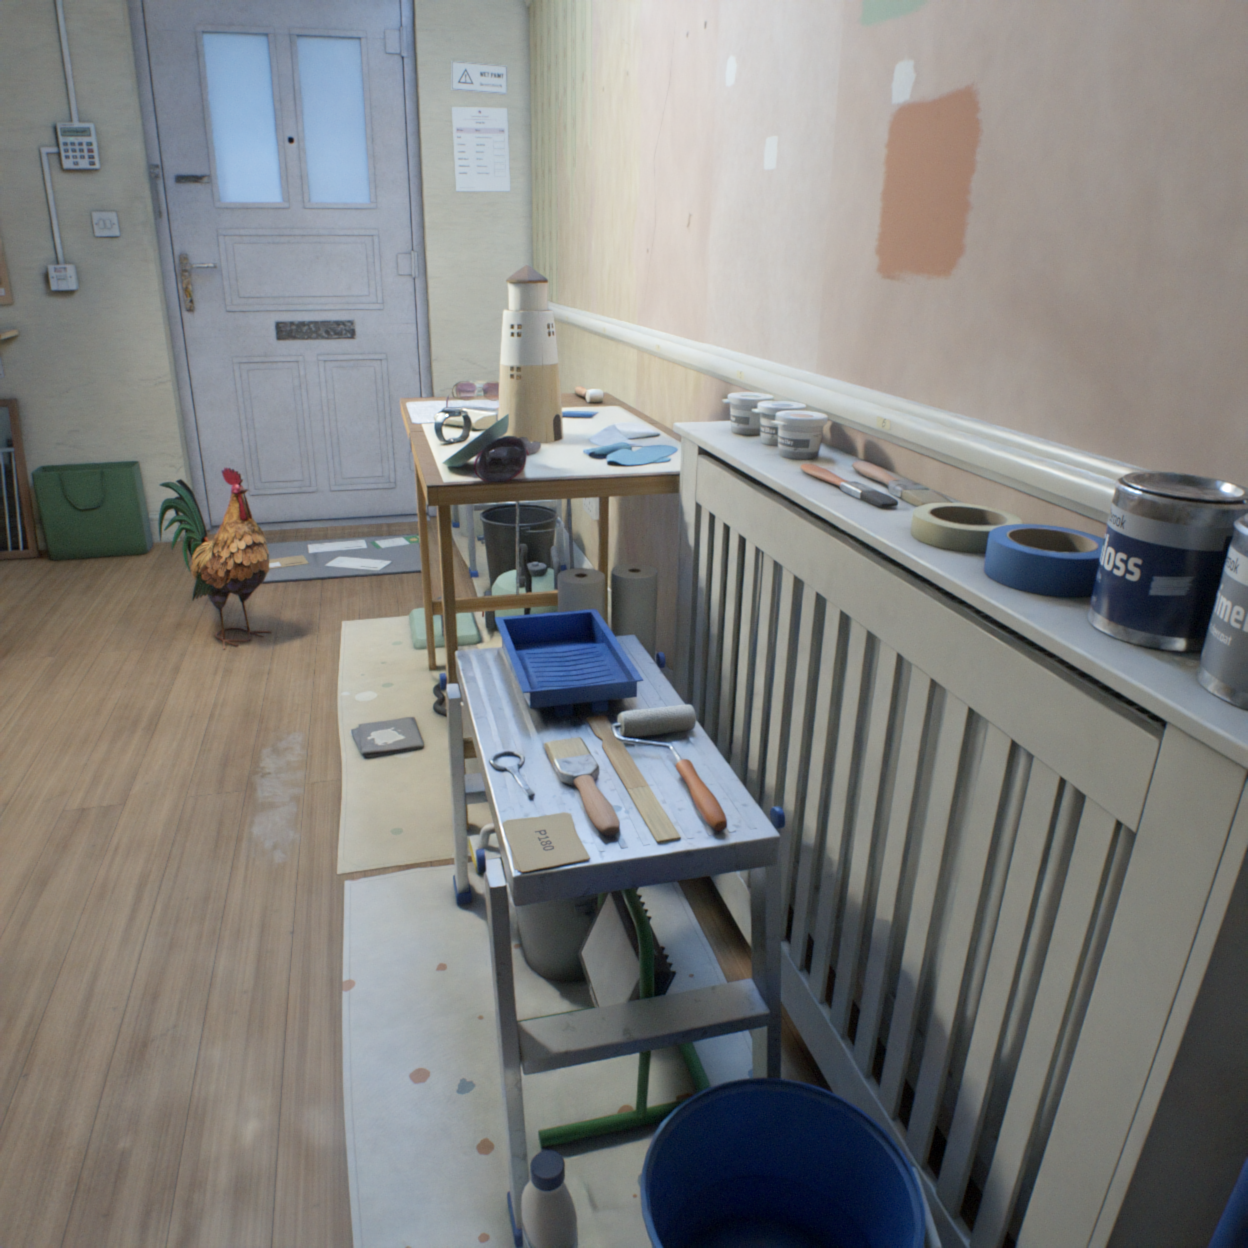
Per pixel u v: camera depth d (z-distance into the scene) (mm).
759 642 1348
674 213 2033
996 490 1058
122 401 3500
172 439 3598
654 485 1638
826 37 1326
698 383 1982
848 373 1362
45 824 1880
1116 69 825
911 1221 898
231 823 1903
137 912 1637
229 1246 1077
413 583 3287
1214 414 766
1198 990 624
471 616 2916
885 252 1235
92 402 3473
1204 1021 640
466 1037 1391
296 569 3396
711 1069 1342
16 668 2578
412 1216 1121
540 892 973
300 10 3289
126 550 3529
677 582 1688
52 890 1685
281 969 1517
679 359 2027
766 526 1280
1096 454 902
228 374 3682
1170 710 617
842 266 1349
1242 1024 656
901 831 1004
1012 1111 844
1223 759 592
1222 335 751
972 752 1012
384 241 3654
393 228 3645
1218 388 760
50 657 2652
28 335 3332
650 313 2266
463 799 1545
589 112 2661
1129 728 670
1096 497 879
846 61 1280
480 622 2948
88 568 3396
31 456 3483
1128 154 824
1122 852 799
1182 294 785
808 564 1164
